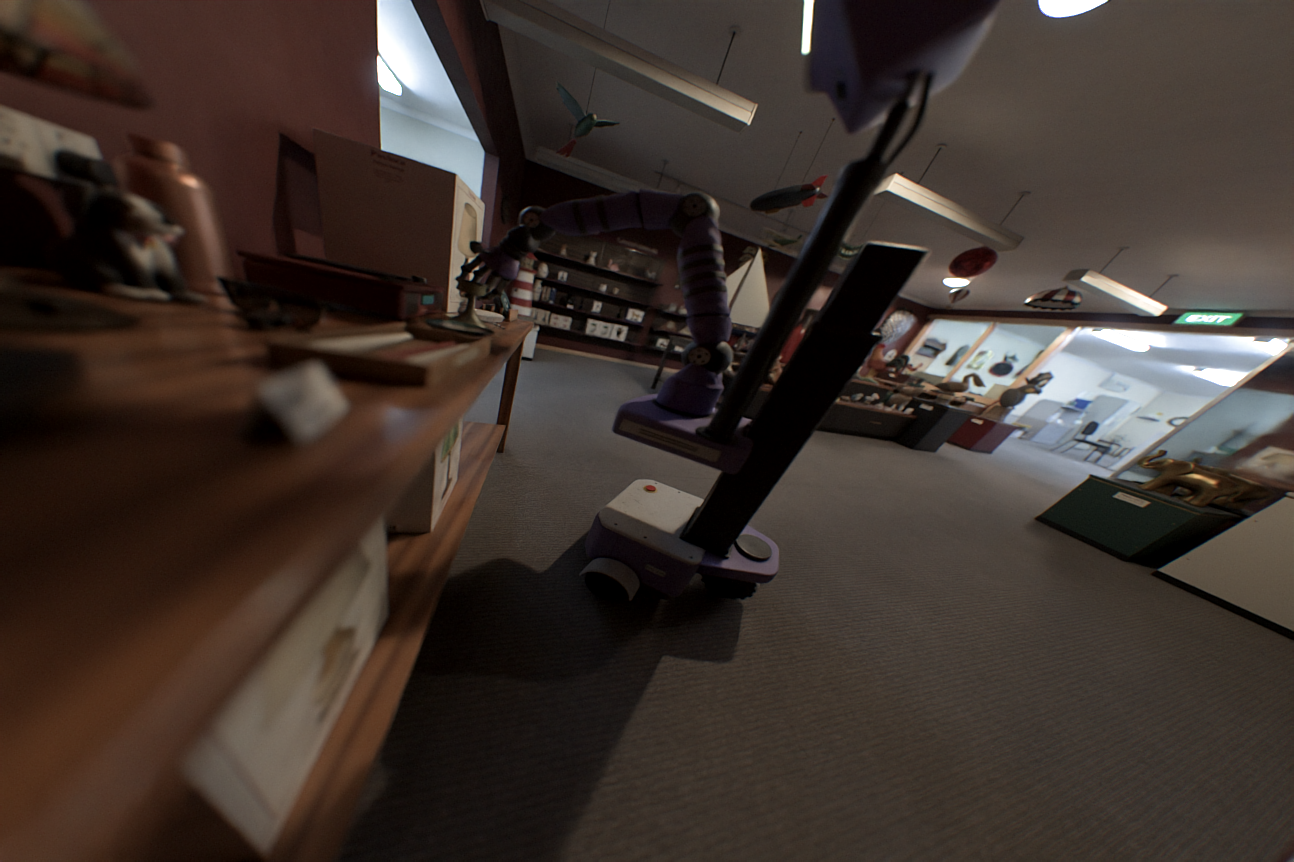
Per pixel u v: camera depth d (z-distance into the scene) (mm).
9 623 79
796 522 1467
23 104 362
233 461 150
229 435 168
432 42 1343
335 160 711
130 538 105
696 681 700
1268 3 1032
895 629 977
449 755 508
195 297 402
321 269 525
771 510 1522
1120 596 1489
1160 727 856
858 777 601
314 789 352
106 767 63
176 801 211
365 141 927
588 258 4112
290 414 171
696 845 477
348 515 136
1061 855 560
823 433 3422
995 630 1074
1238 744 860
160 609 89
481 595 779
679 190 3276
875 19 346
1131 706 901
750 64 1706
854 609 1019
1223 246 2278
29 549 96
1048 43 1287
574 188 3700
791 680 751
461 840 434
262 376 244
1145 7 1111
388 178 741
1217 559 1647
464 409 304
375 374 283
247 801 261
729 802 529
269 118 639
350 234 782
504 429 1353
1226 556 1628
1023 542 1836
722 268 668
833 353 580
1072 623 1207
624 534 807
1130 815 642
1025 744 731
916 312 5741
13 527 101
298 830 325
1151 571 1853
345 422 207
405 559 650
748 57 1668
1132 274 2981
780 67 1682
